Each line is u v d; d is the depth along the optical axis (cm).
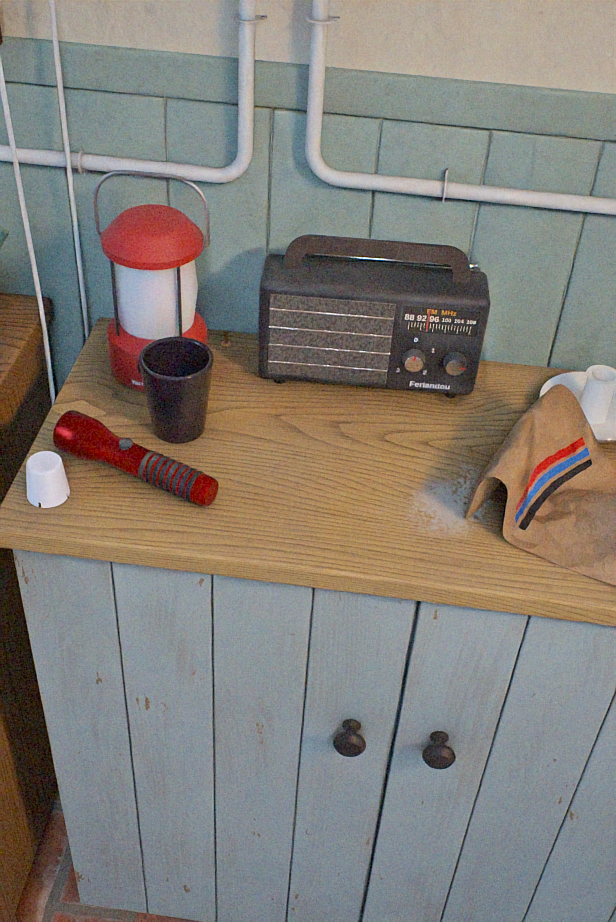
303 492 97.2
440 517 95.5
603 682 96.6
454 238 108.6
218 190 108.4
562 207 102.8
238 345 115.8
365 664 99.3
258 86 100.7
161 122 104.4
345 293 102.6
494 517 95.9
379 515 95.3
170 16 98.3
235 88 101.1
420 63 98.0
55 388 128.6
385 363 107.5
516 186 104.0
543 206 103.0
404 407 108.4
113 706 109.0
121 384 109.0
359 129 102.2
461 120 100.3
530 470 96.5
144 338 104.8
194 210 110.3
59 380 127.7
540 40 95.4
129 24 99.3
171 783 117.4
